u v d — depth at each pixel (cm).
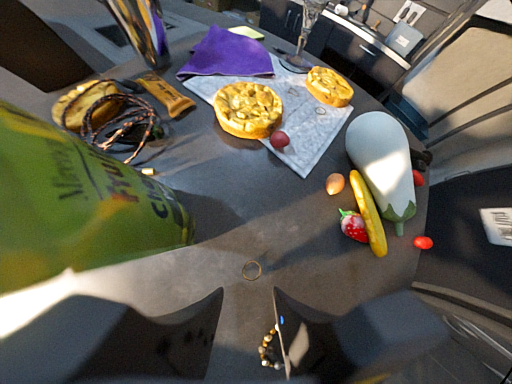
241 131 17.6
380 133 13.9
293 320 6.5
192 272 13.0
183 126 18.3
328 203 18.0
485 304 44.4
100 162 6.0
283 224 16.1
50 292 9.6
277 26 100.6
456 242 61.5
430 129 105.2
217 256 13.9
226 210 15.6
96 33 23.8
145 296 11.4
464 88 73.2
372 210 15.3
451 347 92.2
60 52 15.4
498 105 70.2
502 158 70.9
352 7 80.7
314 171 19.3
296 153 19.2
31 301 9.2
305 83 25.3
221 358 10.6
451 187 80.2
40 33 14.0
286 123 20.8
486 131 78.5
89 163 5.2
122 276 11.6
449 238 66.1
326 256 15.7
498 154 73.4
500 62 62.8
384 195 16.0
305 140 20.3
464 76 70.4
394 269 16.4
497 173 60.9
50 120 15.2
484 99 71.4
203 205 15.4
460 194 71.7
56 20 23.2
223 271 13.5
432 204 90.8
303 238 16.0
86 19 25.3
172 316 5.3
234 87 19.0
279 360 11.2
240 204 16.1
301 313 6.2
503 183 57.5
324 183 18.9
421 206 21.3
